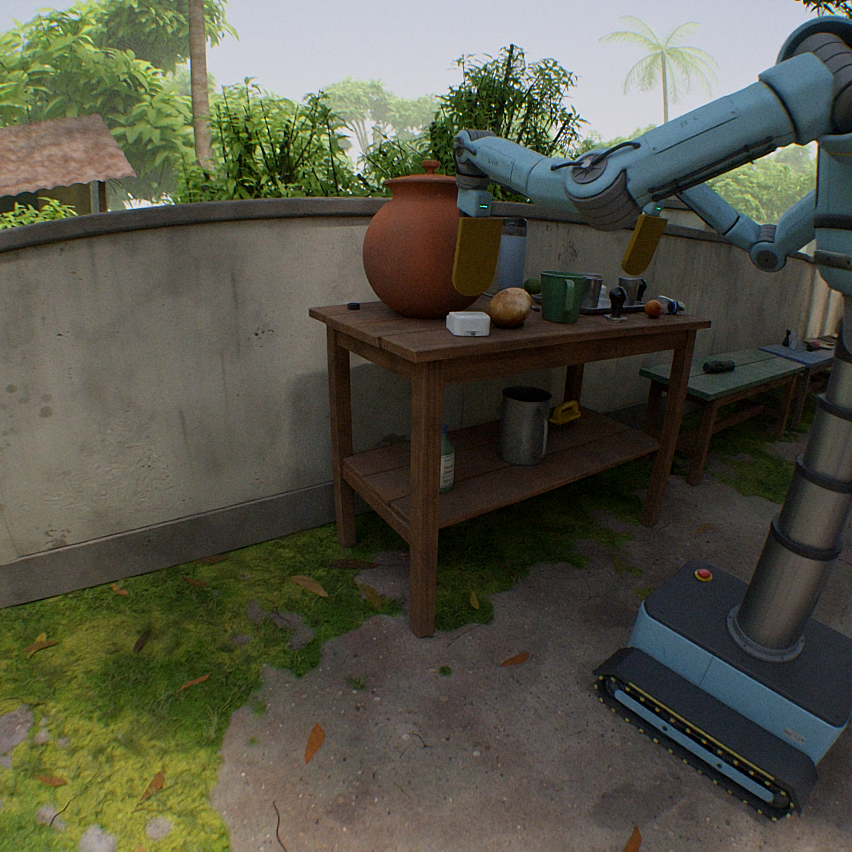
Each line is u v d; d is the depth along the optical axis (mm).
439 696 1146
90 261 1126
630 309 1505
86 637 1216
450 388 1897
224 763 937
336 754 988
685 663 998
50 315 1113
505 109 4256
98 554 1385
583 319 1349
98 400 1259
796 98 455
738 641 944
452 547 1694
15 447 1161
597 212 676
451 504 1326
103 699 1038
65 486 1276
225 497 1570
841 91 418
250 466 1582
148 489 1422
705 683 960
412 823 845
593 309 1395
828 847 647
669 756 953
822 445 770
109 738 941
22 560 1250
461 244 996
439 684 1180
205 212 1228
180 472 1462
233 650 1246
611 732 1031
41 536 1273
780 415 2566
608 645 1287
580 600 1460
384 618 1391
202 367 1395
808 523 803
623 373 2433
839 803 734
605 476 2183
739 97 511
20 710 946
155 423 1372
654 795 868
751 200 15281
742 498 2002
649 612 1065
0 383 1088
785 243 1019
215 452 1503
